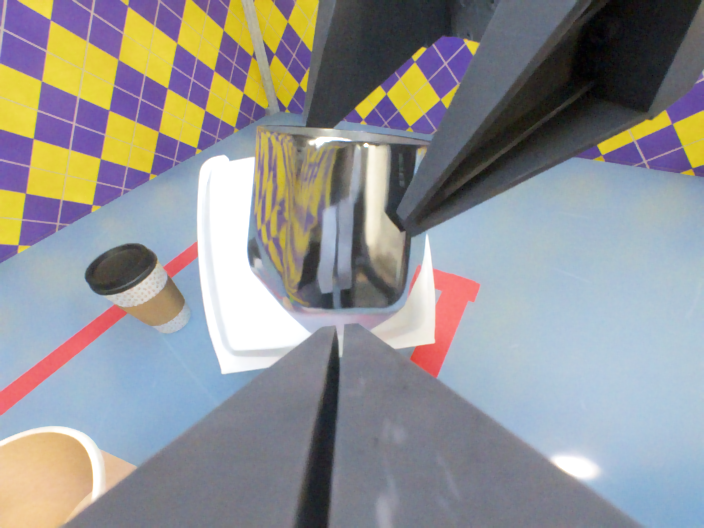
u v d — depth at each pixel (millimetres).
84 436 183
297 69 730
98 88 507
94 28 478
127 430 285
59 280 438
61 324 381
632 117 82
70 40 460
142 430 284
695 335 304
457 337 324
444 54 552
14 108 434
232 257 240
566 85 88
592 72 83
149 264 293
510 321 332
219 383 310
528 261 390
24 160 461
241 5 669
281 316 236
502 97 66
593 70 82
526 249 405
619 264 374
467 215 464
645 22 68
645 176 496
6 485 196
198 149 698
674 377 278
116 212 552
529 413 267
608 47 78
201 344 344
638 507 219
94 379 325
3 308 408
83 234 513
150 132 599
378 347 70
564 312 334
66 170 508
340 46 127
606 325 319
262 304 236
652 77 74
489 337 321
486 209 471
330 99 140
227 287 237
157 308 315
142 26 530
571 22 56
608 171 515
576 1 54
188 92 635
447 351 314
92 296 410
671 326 313
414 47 143
